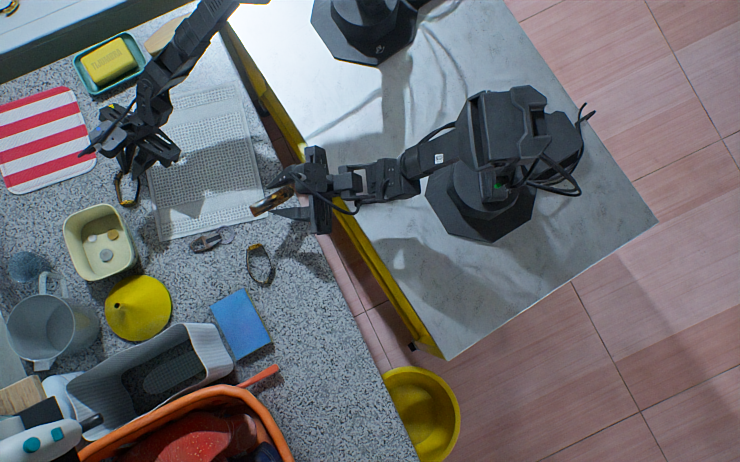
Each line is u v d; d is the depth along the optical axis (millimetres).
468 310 1393
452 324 1389
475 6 1471
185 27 1179
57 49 1569
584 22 2388
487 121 982
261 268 1407
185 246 1413
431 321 1390
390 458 1360
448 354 1382
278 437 1131
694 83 2359
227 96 1449
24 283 1406
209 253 1411
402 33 1456
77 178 1432
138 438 1210
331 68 1456
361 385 1377
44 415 812
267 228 1417
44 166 1431
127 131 1270
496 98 987
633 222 1413
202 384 1308
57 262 1410
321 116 1444
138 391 1378
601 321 2263
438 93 1449
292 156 2337
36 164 1432
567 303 2271
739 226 2300
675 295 2273
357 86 1451
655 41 2378
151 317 1361
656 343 2254
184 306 1398
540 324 2263
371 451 1362
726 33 2380
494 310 1392
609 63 2370
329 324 1392
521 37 1463
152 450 1186
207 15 1149
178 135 1439
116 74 1434
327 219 1287
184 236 1416
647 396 2234
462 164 1346
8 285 1390
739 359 2248
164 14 1475
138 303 1342
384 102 1447
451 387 2239
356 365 1382
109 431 1228
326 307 1397
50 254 1412
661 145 2334
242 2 1101
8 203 1426
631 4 2395
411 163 1140
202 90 1451
